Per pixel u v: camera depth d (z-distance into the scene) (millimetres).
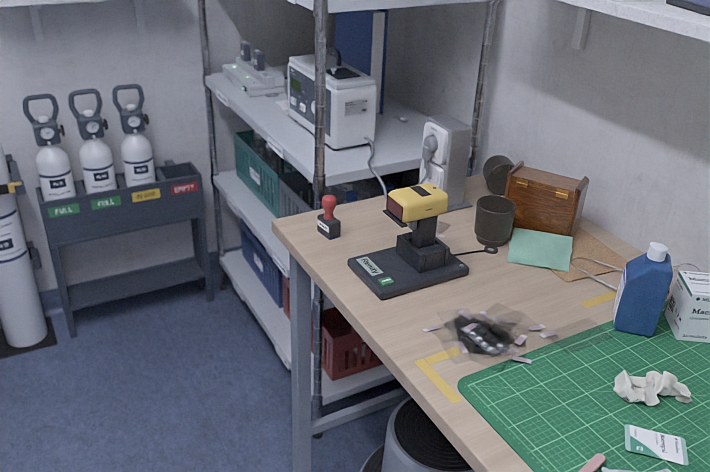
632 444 965
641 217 1454
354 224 1513
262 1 2423
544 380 1082
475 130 1812
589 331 1199
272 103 2079
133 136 2261
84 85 2257
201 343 2449
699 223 1331
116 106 2218
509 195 1495
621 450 960
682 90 1302
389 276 1299
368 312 1228
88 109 2299
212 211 2721
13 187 2073
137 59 2303
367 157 1745
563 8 1521
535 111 1672
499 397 1045
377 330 1184
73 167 2365
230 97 2113
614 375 1099
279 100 2106
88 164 2210
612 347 1162
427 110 2093
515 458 945
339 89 1682
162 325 2531
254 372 2326
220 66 2458
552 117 1625
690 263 1370
